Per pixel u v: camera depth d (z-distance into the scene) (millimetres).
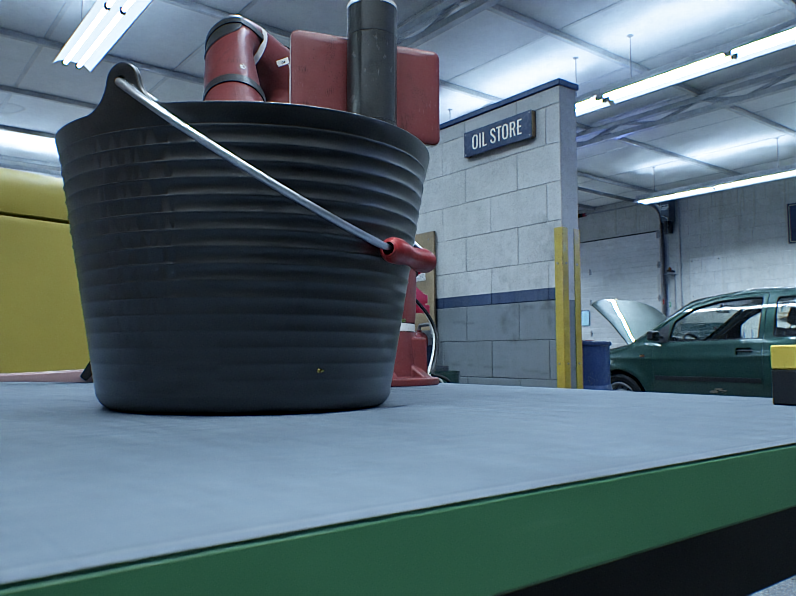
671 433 408
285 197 513
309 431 419
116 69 509
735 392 6860
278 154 509
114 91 510
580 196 13008
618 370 8007
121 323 530
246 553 174
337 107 1128
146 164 506
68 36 6475
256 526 187
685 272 12354
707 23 6234
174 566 163
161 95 7936
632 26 6284
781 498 353
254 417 514
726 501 319
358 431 419
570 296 3892
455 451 332
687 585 313
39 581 147
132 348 527
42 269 1937
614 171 11240
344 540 192
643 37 6502
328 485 246
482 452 329
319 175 523
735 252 11675
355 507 210
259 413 529
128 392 534
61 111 8461
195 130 483
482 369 4314
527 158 4106
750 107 8351
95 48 5614
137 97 491
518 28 6315
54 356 1943
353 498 224
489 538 226
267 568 178
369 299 567
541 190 4010
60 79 7482
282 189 492
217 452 330
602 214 13779
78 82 7563
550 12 6022
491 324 4272
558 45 6663
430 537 211
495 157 4313
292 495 229
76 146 541
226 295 510
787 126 9051
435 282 4678
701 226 12163
